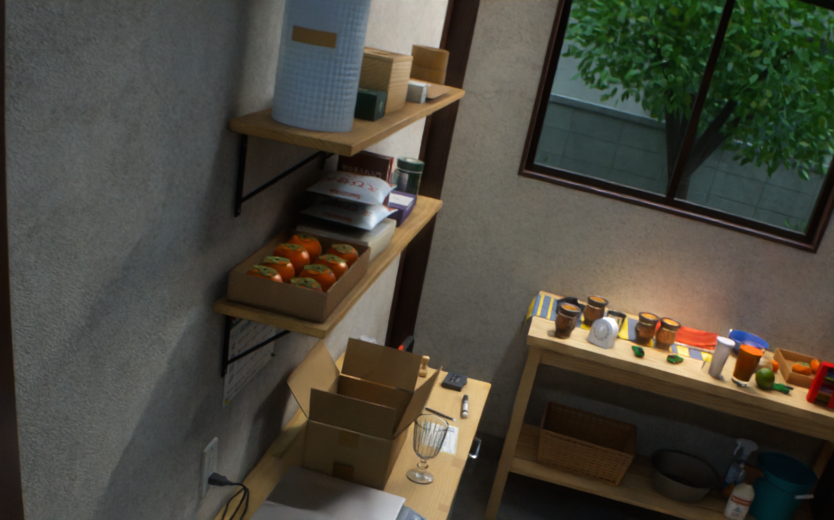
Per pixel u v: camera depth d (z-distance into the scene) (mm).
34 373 1027
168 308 1371
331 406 2024
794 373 3089
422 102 1957
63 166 959
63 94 913
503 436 3818
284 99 1399
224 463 1888
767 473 3280
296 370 2095
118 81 1018
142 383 1352
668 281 3334
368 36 2055
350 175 1879
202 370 1601
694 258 3269
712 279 3295
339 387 2344
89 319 1126
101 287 1134
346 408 2018
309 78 1367
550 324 3125
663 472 3556
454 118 3178
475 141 3211
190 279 1426
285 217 1835
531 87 3074
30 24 815
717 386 2944
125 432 1338
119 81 1020
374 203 1805
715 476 3436
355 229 1894
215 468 1814
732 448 3630
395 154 2768
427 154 3266
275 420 2217
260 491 2031
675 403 3581
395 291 3482
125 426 1332
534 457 3464
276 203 1750
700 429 3617
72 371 1119
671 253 3277
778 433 3554
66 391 1118
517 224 3340
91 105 976
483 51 3042
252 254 1623
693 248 3251
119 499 1382
